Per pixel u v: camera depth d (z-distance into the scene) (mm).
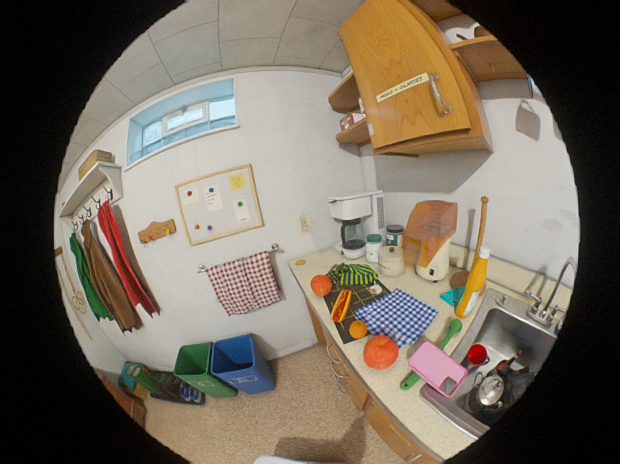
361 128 616
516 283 216
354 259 794
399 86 265
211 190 641
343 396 659
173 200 586
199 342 760
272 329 975
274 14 179
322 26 297
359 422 435
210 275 676
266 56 477
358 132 676
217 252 740
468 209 426
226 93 654
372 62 283
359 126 587
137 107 283
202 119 667
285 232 873
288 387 769
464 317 273
